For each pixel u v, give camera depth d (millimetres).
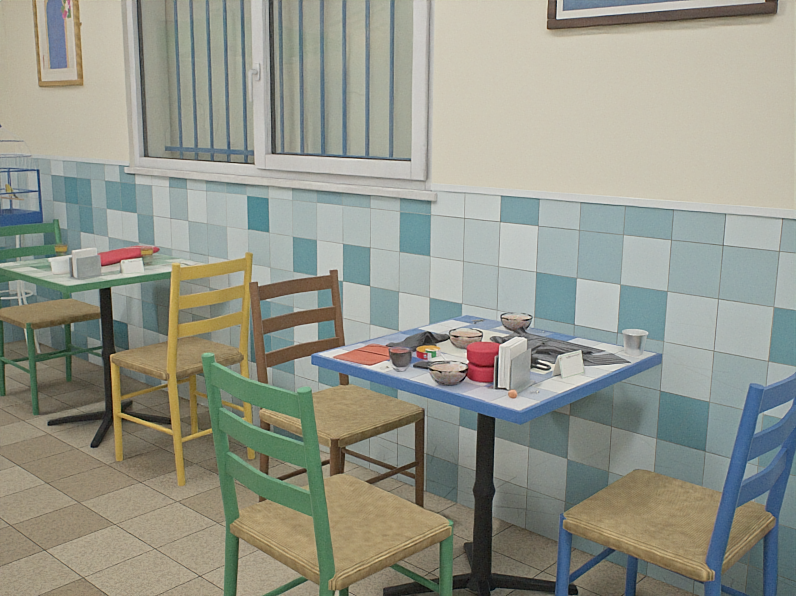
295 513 2080
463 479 3132
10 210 4906
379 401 2904
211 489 3264
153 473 3406
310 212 3487
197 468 3458
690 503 2158
